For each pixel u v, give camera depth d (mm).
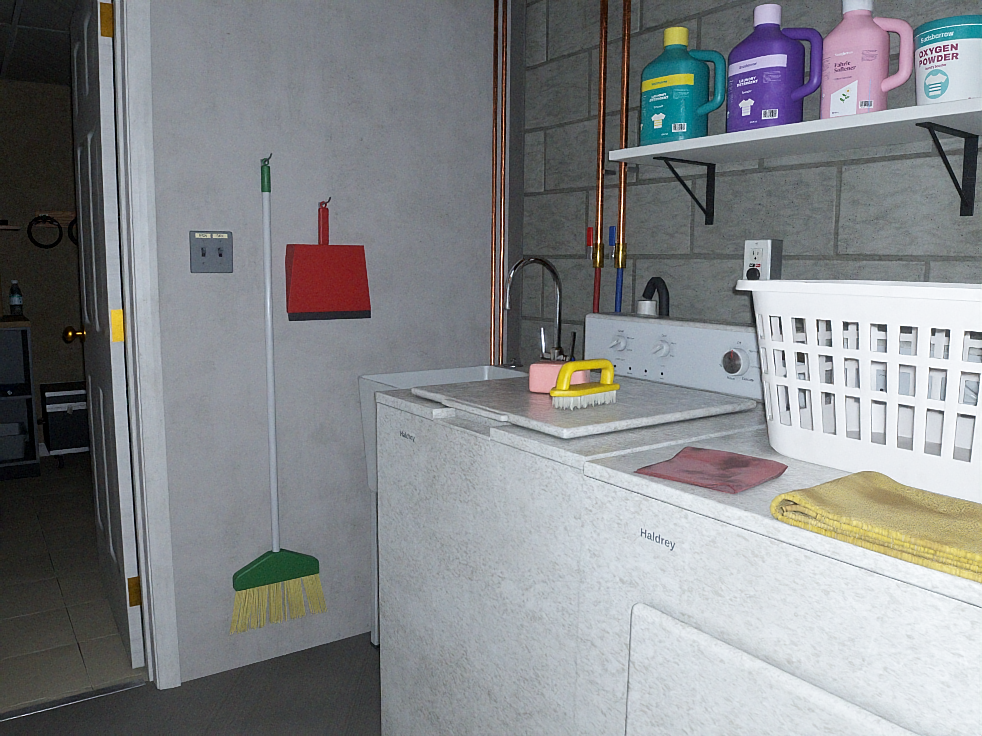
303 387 2283
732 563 905
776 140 1532
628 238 2176
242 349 2166
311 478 2331
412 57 2356
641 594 1034
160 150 1979
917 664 727
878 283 1310
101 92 1995
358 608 2476
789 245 1756
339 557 2416
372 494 2330
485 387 1636
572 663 1197
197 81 2009
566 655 1208
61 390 4335
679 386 1763
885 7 1527
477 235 2568
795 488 977
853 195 1618
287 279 2180
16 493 3915
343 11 2213
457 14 2426
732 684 881
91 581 2852
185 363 2081
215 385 2134
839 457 1060
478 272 2588
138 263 1973
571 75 2320
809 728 799
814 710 793
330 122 2232
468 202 2533
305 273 2177
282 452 2269
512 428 1326
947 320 904
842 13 1484
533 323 2559
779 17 1620
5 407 4519
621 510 1055
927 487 963
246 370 2179
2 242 4428
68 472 4331
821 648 813
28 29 3392
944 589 700
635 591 1043
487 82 2519
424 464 1539
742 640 900
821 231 1687
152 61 1940
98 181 2107
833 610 799
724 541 913
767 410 1170
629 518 1043
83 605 2648
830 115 1498
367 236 2343
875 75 1439
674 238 2038
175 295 2045
